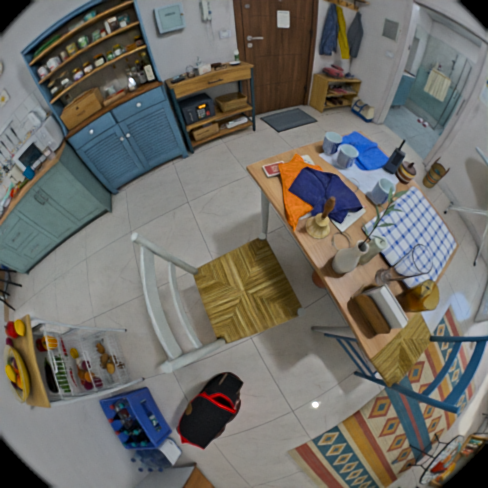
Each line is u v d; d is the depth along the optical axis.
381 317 0.371
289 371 0.989
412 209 0.574
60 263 1.422
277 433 0.784
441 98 1.571
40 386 0.261
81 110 0.917
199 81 1.241
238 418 0.857
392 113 2.302
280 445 0.732
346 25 1.159
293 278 1.256
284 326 1.122
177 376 1.000
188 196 1.625
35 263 1.406
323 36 1.266
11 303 1.185
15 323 0.318
